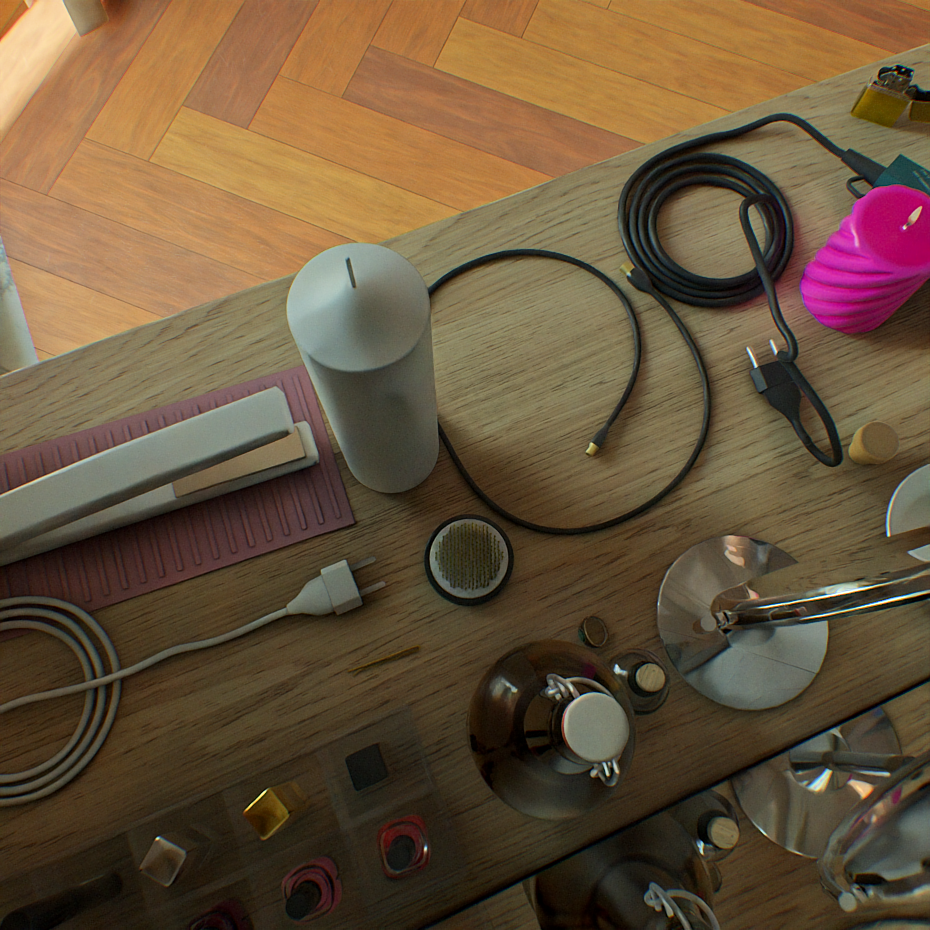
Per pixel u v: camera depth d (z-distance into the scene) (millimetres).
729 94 1654
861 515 622
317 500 607
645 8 1708
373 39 1663
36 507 545
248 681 573
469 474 620
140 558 590
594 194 694
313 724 566
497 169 1588
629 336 658
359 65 1643
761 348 658
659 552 608
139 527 598
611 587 600
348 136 1596
